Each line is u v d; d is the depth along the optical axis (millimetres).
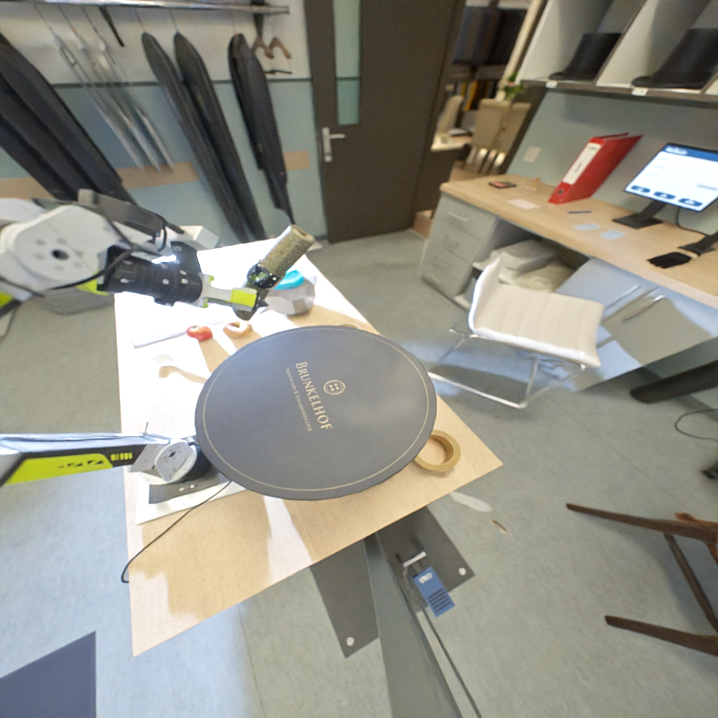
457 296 2068
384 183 2428
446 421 607
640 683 879
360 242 2854
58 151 1325
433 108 2065
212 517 480
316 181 2330
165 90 1290
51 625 959
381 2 1474
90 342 1872
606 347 1284
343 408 380
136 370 697
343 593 1014
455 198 1599
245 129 1836
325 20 1458
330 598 1004
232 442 346
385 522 477
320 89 1700
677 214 1189
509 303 1110
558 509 1209
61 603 996
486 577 1052
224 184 1641
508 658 913
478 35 4793
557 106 1418
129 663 901
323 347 457
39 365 1735
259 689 866
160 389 659
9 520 1169
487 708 844
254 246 1132
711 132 1065
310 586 1032
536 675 889
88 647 919
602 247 1107
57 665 892
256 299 364
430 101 1985
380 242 2857
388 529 1149
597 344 1313
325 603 995
